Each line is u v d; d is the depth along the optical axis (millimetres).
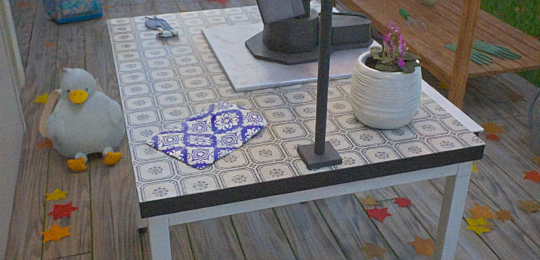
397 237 1903
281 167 979
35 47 3306
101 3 3689
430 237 1904
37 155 2328
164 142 1032
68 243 1875
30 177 2196
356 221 1973
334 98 1199
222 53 1377
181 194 914
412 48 2682
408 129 1090
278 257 1820
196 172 966
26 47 3305
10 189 2025
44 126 2339
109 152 2241
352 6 3292
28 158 2309
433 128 1093
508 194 2106
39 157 2315
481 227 1939
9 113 2174
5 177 1951
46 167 2254
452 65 2496
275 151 1023
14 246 1863
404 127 1096
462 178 1083
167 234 952
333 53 1378
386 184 1036
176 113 1143
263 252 1840
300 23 1324
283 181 956
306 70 1294
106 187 2141
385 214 1999
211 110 1117
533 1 4003
